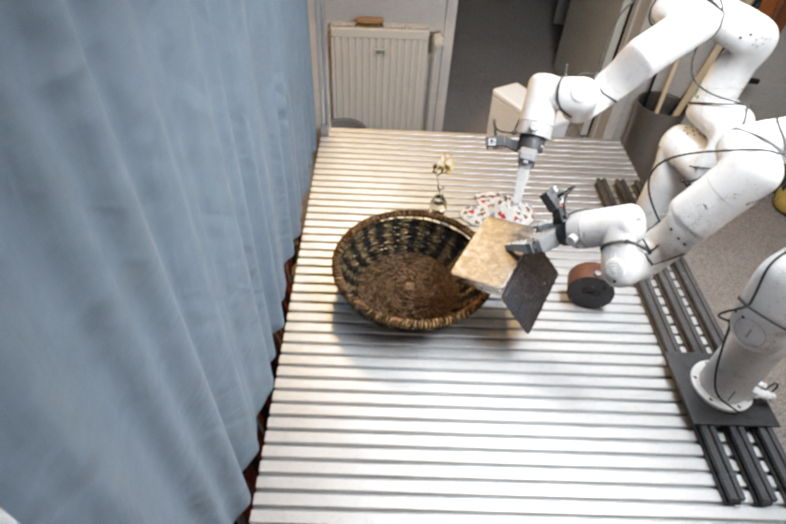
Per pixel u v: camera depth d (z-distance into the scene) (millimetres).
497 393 1197
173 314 612
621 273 1000
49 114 397
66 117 411
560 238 1115
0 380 343
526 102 1182
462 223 1592
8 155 352
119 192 481
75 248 425
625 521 1016
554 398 1204
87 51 449
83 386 454
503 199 1647
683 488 1076
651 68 1115
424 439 1115
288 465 1066
